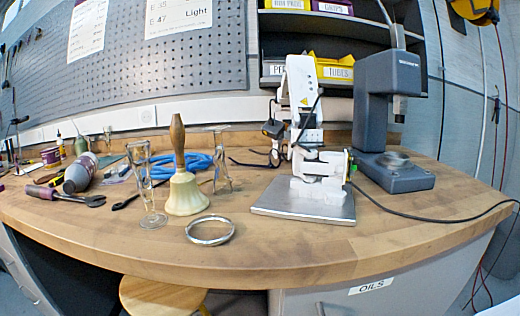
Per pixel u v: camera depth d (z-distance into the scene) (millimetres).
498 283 504
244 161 607
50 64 685
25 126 767
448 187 342
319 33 671
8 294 433
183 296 490
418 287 269
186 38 687
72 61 681
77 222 261
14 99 704
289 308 264
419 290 273
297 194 359
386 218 275
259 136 790
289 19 553
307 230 272
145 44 687
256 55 724
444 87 686
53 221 247
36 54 637
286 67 376
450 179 383
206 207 339
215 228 283
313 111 370
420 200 311
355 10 636
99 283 716
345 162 306
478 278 671
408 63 322
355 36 647
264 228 282
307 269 206
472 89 702
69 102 743
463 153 816
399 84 337
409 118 776
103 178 480
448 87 717
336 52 696
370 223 270
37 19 568
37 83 694
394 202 319
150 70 720
